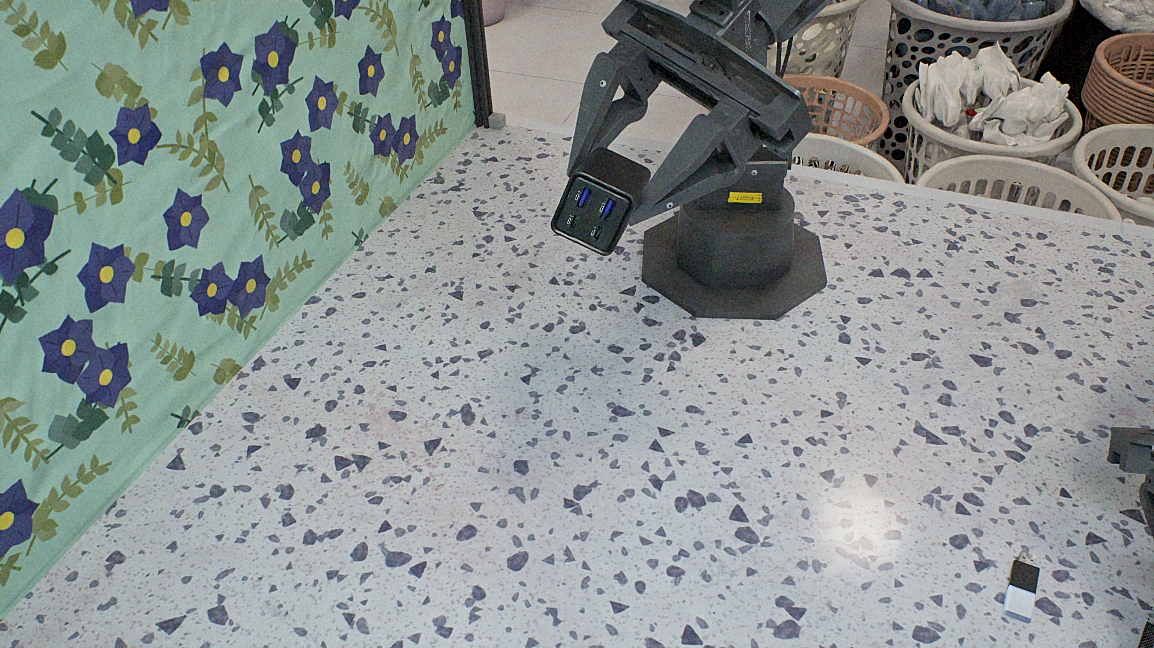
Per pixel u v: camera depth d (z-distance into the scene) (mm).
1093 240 1057
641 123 3032
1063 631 685
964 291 994
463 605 719
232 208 868
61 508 752
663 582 730
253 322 936
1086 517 763
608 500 794
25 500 716
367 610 718
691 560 745
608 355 934
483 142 1271
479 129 1299
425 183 1194
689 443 840
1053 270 1017
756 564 740
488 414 876
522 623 706
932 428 845
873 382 892
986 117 2126
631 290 1012
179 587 739
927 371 902
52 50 650
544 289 1018
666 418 865
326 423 873
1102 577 719
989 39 2338
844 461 818
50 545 750
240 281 902
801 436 842
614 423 862
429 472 824
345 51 977
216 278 869
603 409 876
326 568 749
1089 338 930
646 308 988
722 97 539
